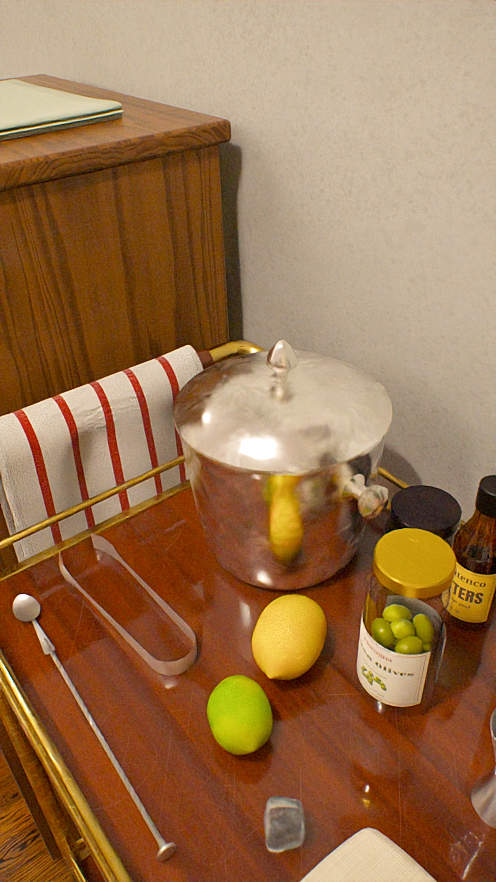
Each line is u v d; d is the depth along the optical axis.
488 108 0.526
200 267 0.818
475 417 0.659
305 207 0.737
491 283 0.585
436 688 0.553
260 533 0.577
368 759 0.508
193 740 0.524
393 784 0.492
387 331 0.710
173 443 0.804
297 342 0.844
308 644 0.538
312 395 0.566
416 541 0.476
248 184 0.800
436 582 0.445
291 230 0.770
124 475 0.767
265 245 0.820
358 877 0.431
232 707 0.496
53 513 0.734
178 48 0.807
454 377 0.660
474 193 0.565
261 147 0.756
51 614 0.628
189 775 0.502
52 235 0.687
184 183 0.752
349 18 0.596
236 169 0.807
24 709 0.503
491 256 0.575
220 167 0.831
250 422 0.545
